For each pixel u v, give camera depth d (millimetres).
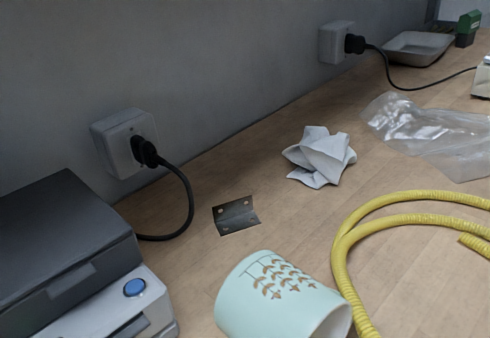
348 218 502
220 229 527
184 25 582
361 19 941
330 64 911
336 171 562
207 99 667
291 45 782
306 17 785
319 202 556
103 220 362
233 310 336
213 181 625
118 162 524
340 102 822
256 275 342
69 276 320
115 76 530
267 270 345
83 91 505
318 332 375
